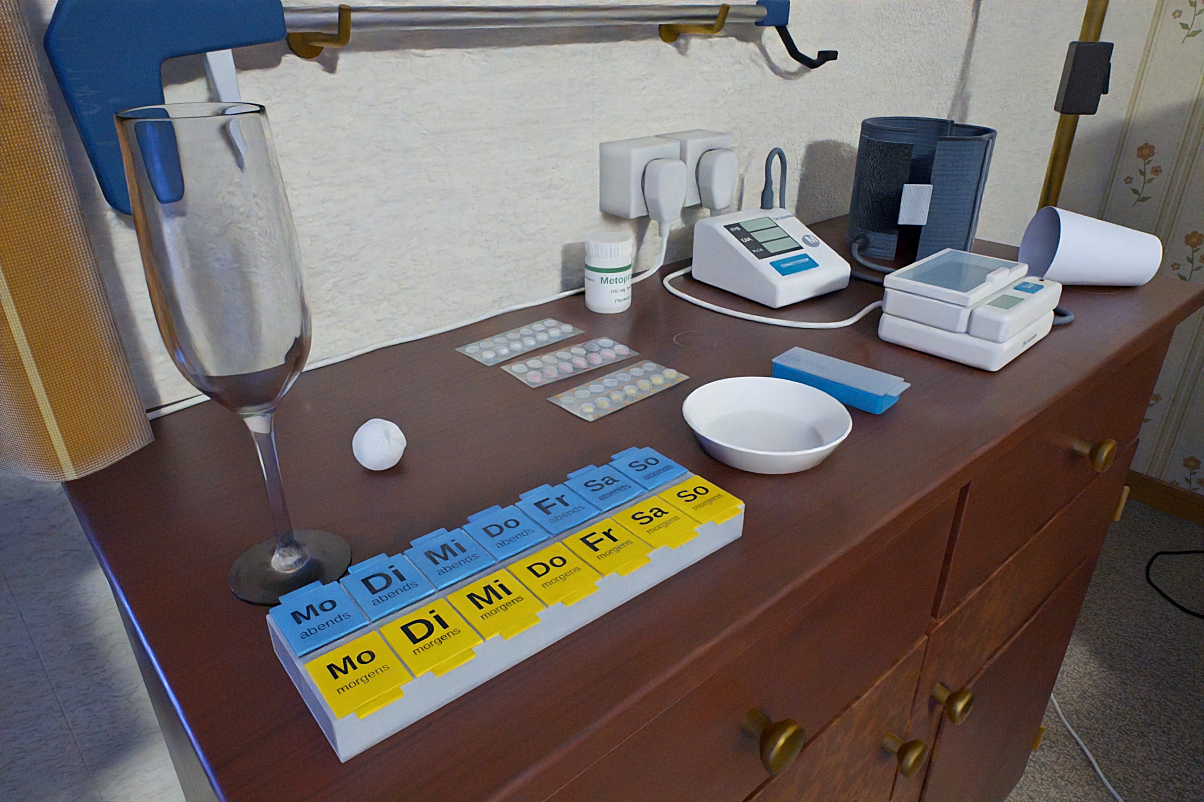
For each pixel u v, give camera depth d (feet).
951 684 2.243
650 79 2.517
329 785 0.929
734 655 1.188
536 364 2.002
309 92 1.844
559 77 2.287
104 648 1.965
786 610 1.256
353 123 1.937
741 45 2.737
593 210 2.543
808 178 3.255
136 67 1.461
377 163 2.011
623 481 1.379
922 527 1.660
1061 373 1.957
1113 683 4.459
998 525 2.023
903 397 1.839
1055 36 4.322
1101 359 2.033
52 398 1.236
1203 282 5.381
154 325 1.791
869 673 1.748
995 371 1.968
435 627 1.057
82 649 1.930
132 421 1.364
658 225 2.502
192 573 1.275
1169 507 5.916
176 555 1.317
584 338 2.168
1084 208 5.524
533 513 1.293
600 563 1.177
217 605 1.207
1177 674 4.517
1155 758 4.016
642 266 2.780
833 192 3.410
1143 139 5.398
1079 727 4.188
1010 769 3.252
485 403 1.816
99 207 1.645
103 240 1.670
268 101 1.792
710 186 2.553
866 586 1.563
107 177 1.490
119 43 1.432
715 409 1.730
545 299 2.418
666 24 2.459
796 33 2.905
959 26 3.634
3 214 1.114
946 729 2.313
